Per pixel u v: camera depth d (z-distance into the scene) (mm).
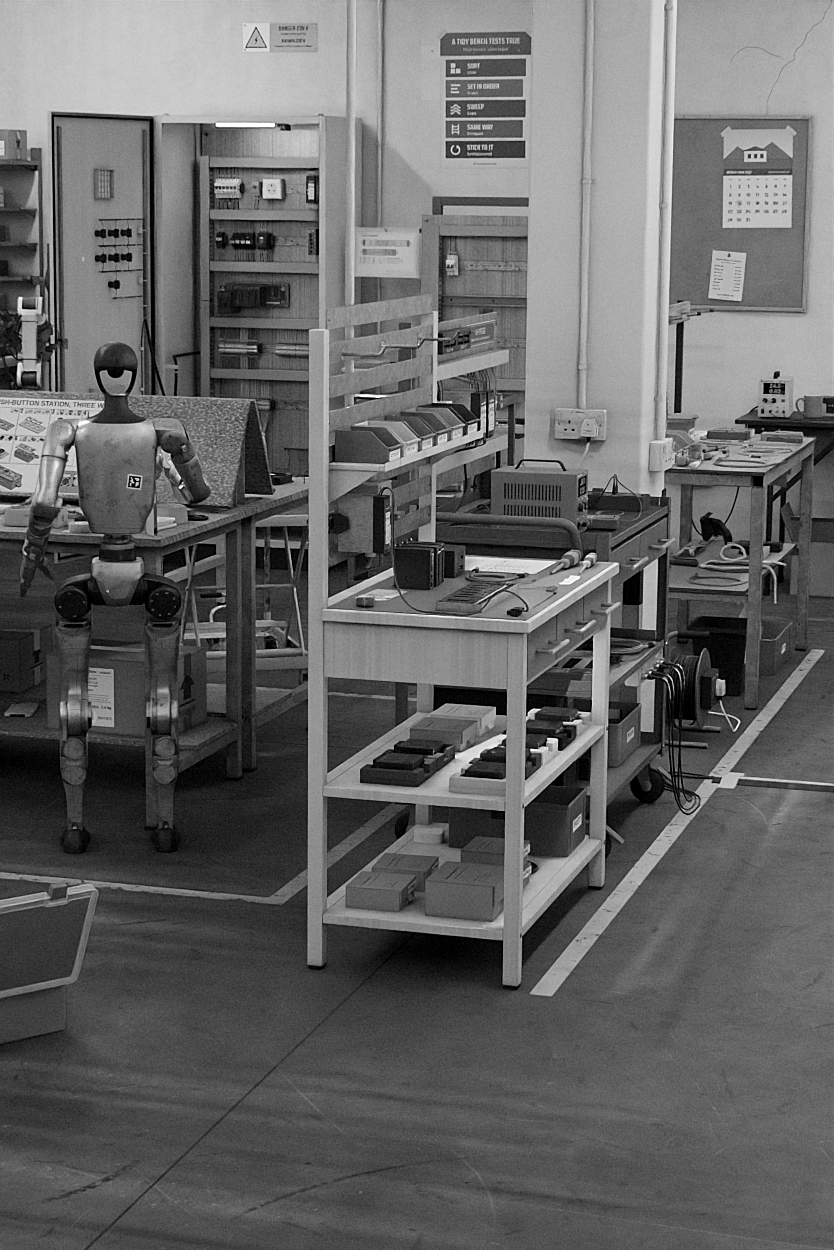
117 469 6482
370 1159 4603
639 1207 4401
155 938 5921
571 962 5770
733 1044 5235
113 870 6495
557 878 5980
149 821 6896
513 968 5563
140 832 6872
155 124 11291
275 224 11667
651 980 5647
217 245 11704
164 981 5606
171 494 7283
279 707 7781
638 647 7020
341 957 5791
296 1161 4591
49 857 6612
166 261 11504
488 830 6207
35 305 9821
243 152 11656
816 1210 4395
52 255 10669
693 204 11172
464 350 6900
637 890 6360
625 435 7320
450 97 11418
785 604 10667
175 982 5600
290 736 8065
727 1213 4379
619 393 7305
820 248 11057
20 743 7928
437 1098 4911
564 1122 4793
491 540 6490
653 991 5571
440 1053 5164
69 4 11866
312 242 11549
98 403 7440
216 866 6542
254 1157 4607
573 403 7349
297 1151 4638
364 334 11714
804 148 10996
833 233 11031
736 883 6432
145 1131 4727
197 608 10425
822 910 6202
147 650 6815
